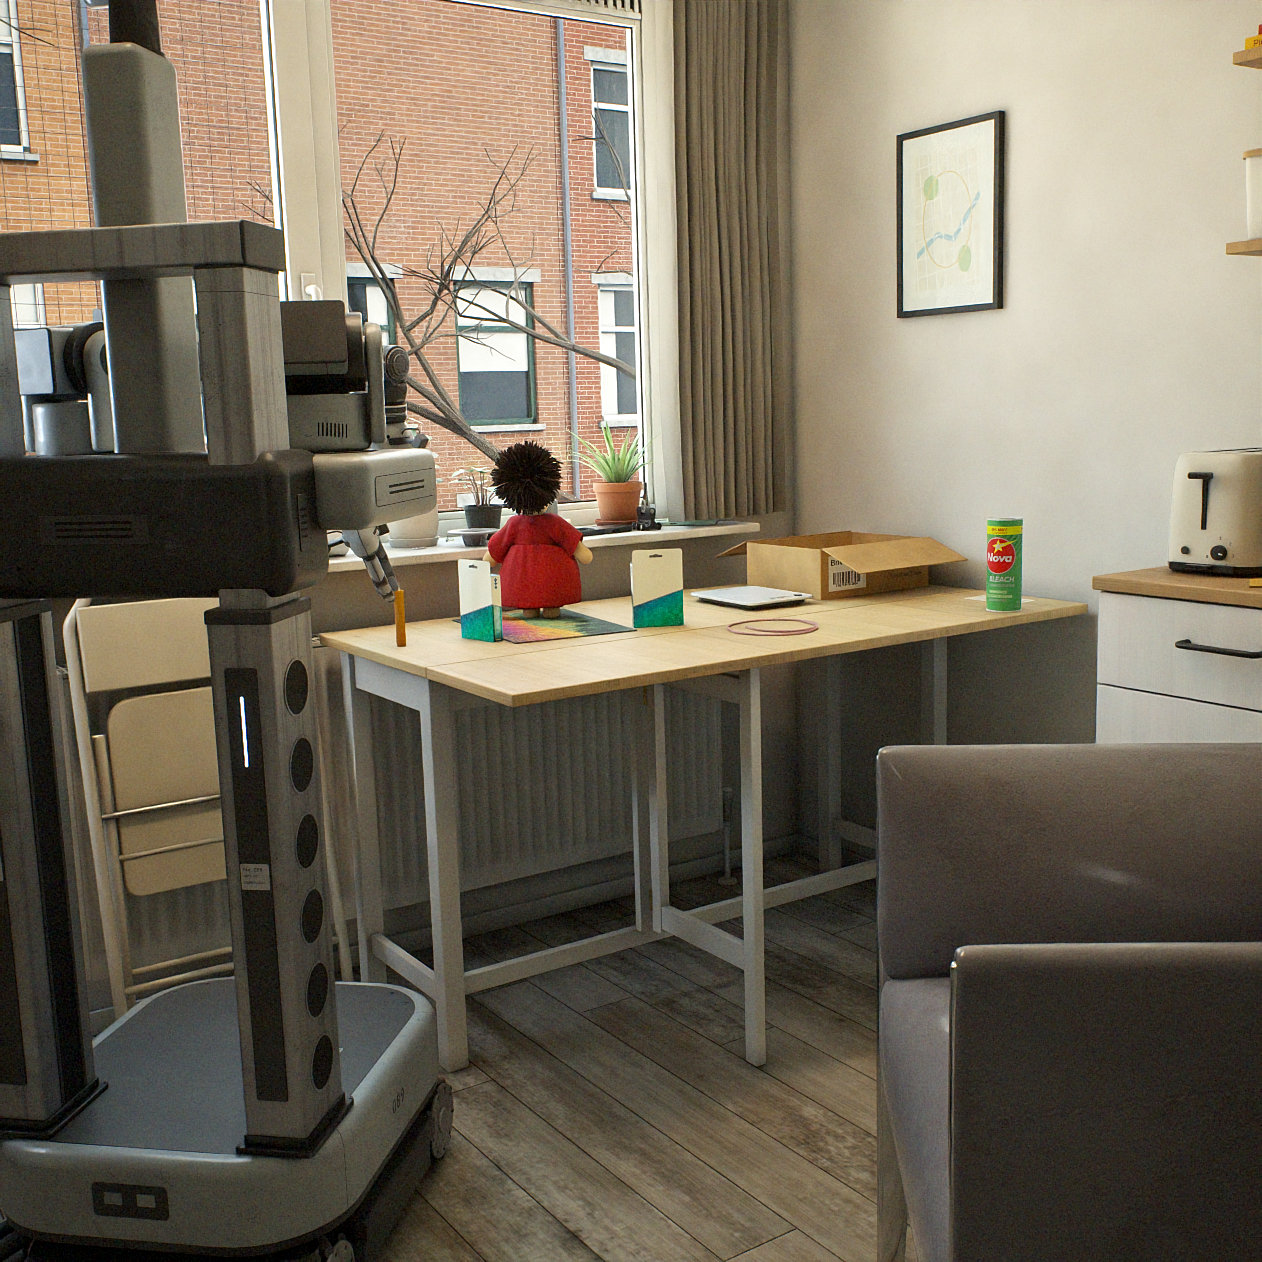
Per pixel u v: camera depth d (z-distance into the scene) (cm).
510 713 296.0
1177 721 215.0
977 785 168.7
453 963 244.7
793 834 362.2
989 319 291.8
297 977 168.3
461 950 245.3
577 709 305.4
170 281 173.4
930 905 170.4
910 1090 150.6
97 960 253.3
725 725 345.7
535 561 270.7
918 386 310.5
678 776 323.7
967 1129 110.4
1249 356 244.9
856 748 340.8
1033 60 275.4
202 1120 179.9
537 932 312.0
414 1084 201.3
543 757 302.2
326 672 271.8
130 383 172.4
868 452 325.9
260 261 159.0
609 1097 236.6
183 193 176.6
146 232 157.1
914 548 298.5
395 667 238.7
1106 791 165.4
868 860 340.4
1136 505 267.4
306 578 166.7
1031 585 290.6
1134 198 260.2
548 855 305.4
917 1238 133.3
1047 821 165.2
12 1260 178.5
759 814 238.7
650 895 266.5
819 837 342.2
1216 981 106.6
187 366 177.6
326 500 168.7
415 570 294.0
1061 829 164.5
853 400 328.1
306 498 165.8
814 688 351.3
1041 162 276.6
